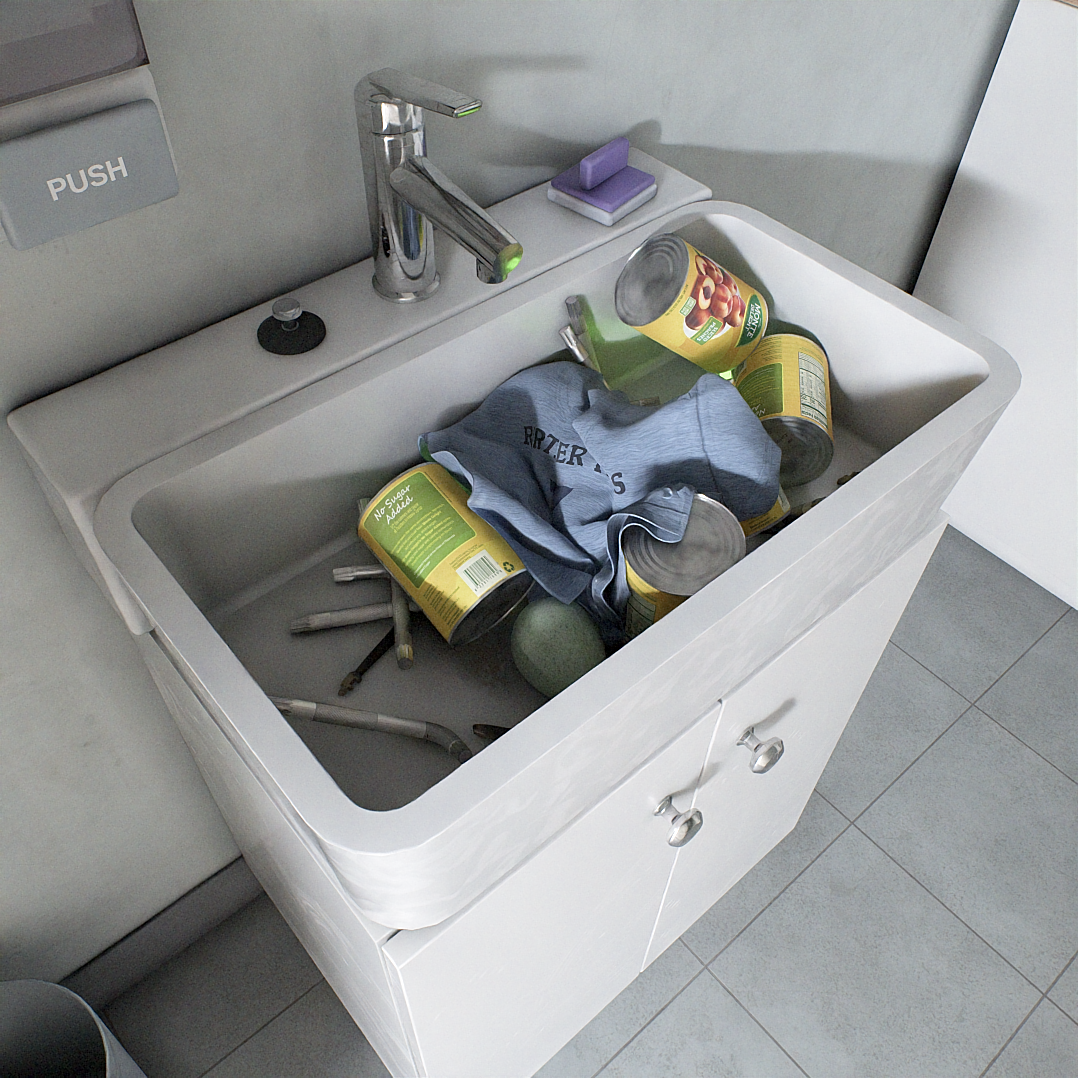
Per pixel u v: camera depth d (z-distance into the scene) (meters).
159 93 0.599
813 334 0.809
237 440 0.629
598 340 0.813
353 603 0.699
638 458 0.667
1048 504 1.514
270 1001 1.208
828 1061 1.178
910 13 1.086
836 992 1.229
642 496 0.678
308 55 0.648
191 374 0.671
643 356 0.867
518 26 0.746
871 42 1.070
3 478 0.684
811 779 1.126
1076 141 1.225
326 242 0.747
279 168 0.683
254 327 0.706
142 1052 1.168
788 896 1.307
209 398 0.655
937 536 0.819
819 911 1.295
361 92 0.623
